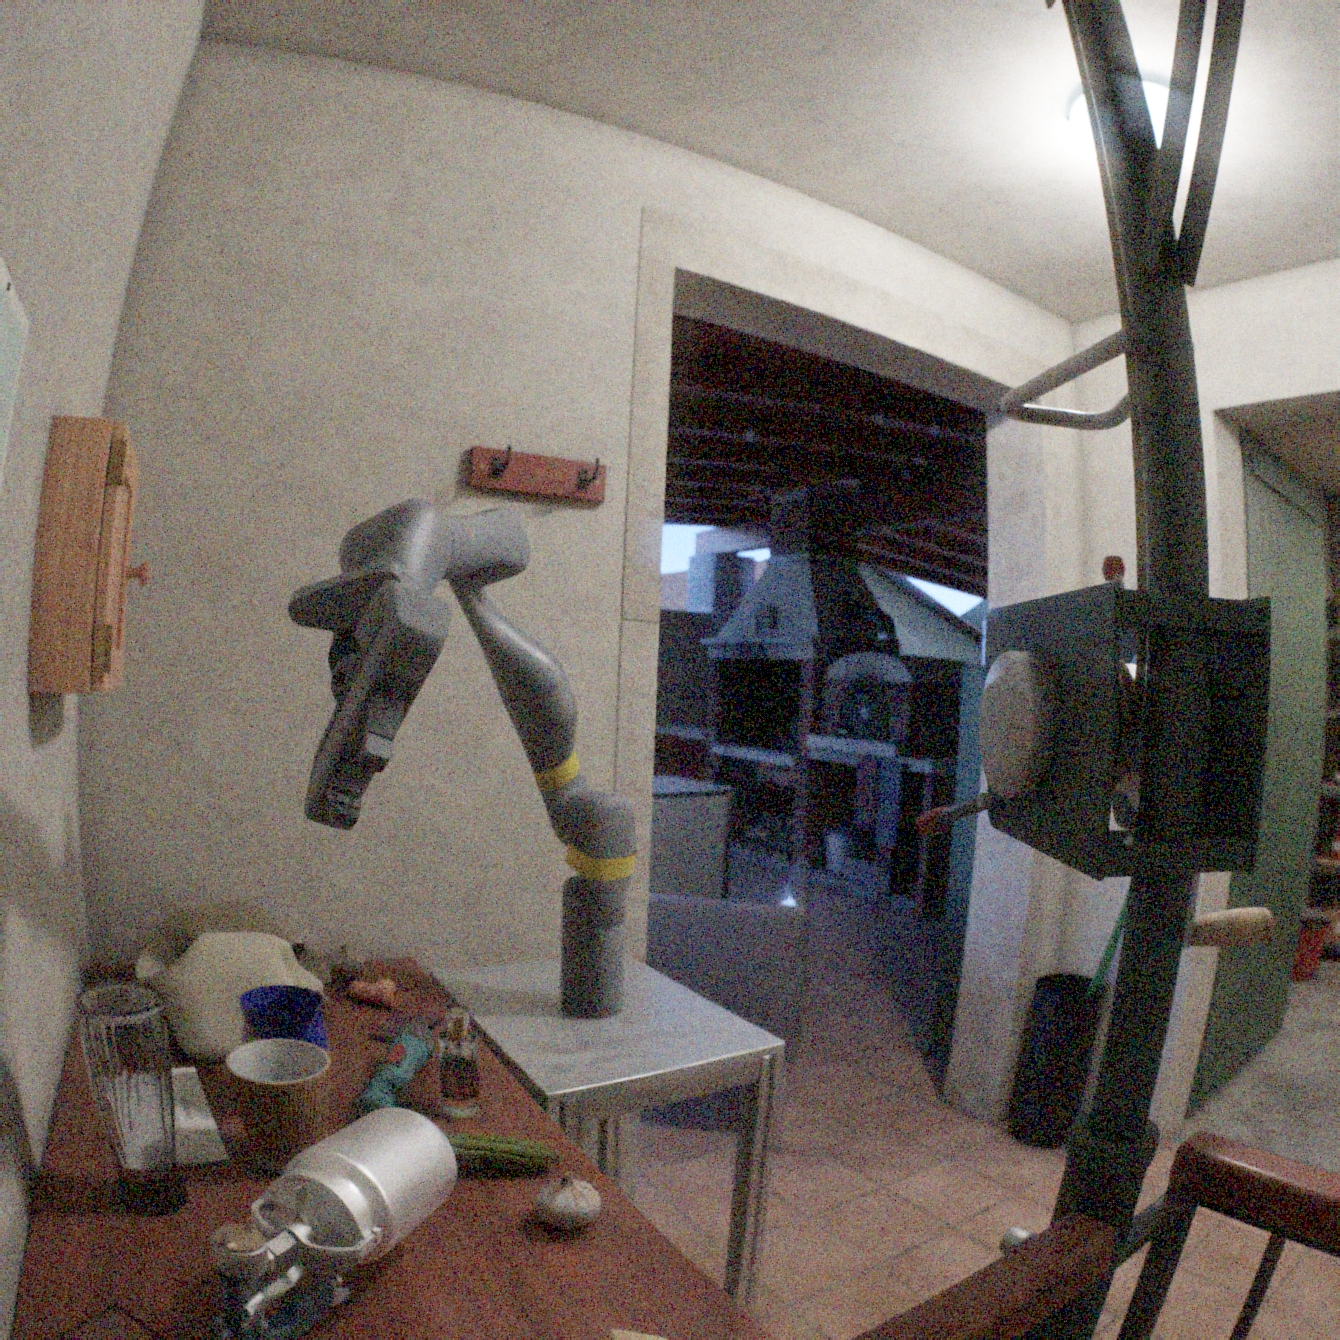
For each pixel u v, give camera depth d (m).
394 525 0.737
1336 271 1.542
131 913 1.158
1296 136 1.149
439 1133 0.619
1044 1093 2.057
